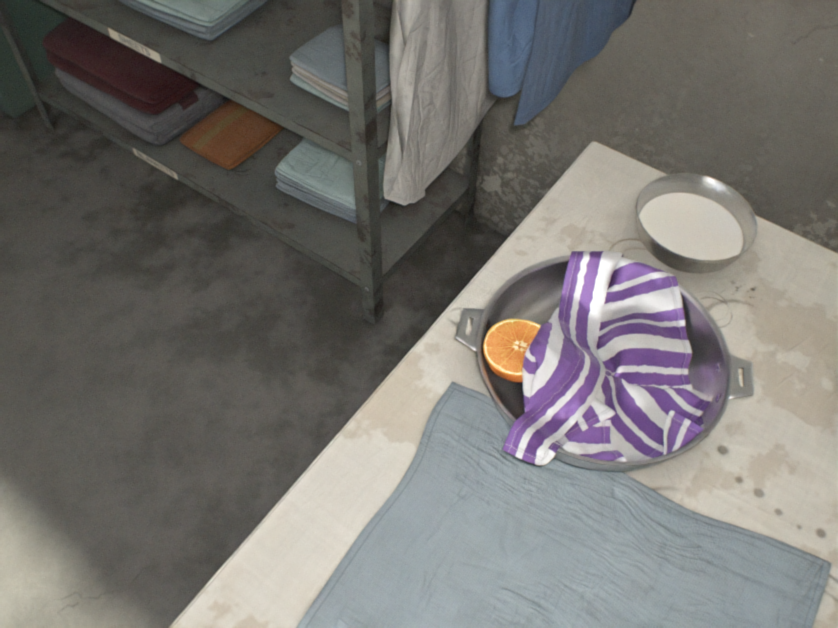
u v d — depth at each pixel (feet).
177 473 5.397
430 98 3.949
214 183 6.403
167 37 5.499
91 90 6.687
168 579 4.967
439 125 4.178
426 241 6.677
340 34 5.207
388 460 2.625
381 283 5.867
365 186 4.974
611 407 2.657
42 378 5.825
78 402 5.711
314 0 5.788
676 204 3.217
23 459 5.436
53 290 6.312
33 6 7.112
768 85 4.424
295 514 2.509
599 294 2.900
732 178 4.983
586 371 2.583
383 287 6.379
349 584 2.375
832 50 4.079
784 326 2.972
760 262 3.160
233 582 2.378
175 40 5.479
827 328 2.971
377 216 5.274
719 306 3.023
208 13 5.362
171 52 5.397
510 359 2.616
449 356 2.872
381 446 2.655
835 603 2.360
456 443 2.661
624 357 2.731
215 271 6.452
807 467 2.627
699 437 2.464
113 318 6.158
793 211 4.874
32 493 5.289
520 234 3.228
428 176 4.394
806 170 4.633
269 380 5.847
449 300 6.311
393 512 2.512
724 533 2.482
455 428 2.695
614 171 3.456
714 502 2.550
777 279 3.109
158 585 4.943
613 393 2.654
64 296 6.278
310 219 6.183
